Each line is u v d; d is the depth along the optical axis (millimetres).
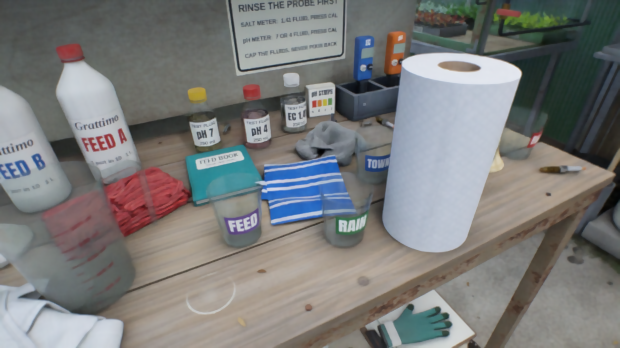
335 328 383
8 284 406
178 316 365
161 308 374
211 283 403
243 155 642
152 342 340
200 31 678
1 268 429
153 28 637
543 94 1986
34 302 339
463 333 990
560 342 1174
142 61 657
